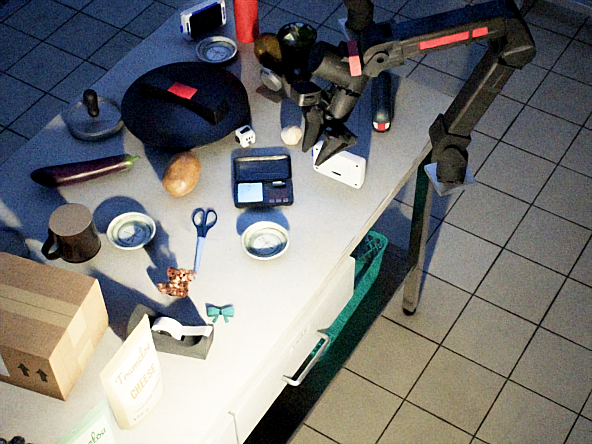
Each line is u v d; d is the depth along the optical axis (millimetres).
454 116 1905
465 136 1945
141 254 1946
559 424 2582
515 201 3083
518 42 1741
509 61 1773
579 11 3513
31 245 1965
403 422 2593
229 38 2368
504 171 3165
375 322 2527
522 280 2885
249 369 1772
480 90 1843
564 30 3613
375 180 2063
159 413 1718
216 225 1991
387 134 2150
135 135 2107
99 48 3589
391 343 2752
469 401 2630
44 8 3745
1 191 2060
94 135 2139
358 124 2172
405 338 2762
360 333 2488
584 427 2576
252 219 2000
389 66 1770
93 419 1526
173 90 2139
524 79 3445
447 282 2885
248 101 2225
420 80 3451
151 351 1658
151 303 1869
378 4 3728
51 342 1649
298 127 2169
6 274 1743
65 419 1713
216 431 1802
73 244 1865
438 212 3059
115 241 1951
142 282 1902
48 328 1667
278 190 2035
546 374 2680
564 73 3462
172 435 1690
